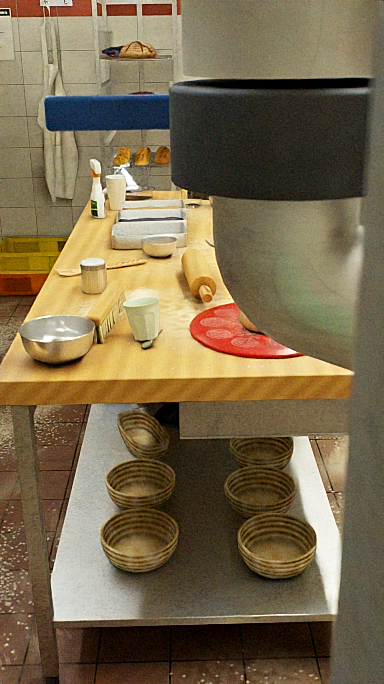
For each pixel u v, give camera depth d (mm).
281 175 391
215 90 391
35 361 1720
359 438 127
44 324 1777
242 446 2643
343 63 380
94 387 1633
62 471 2981
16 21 4773
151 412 2959
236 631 2169
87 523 2289
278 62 378
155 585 2027
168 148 4931
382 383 111
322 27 371
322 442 3165
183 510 2345
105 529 2139
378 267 112
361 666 129
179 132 423
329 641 2129
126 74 4906
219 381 1635
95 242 2708
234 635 2155
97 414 2949
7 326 4485
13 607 2272
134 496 2269
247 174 396
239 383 1638
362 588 127
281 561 1979
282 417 1784
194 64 408
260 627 2182
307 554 2004
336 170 391
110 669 2045
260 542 2169
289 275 437
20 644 2133
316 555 2135
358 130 388
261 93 379
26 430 1692
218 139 398
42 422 3362
